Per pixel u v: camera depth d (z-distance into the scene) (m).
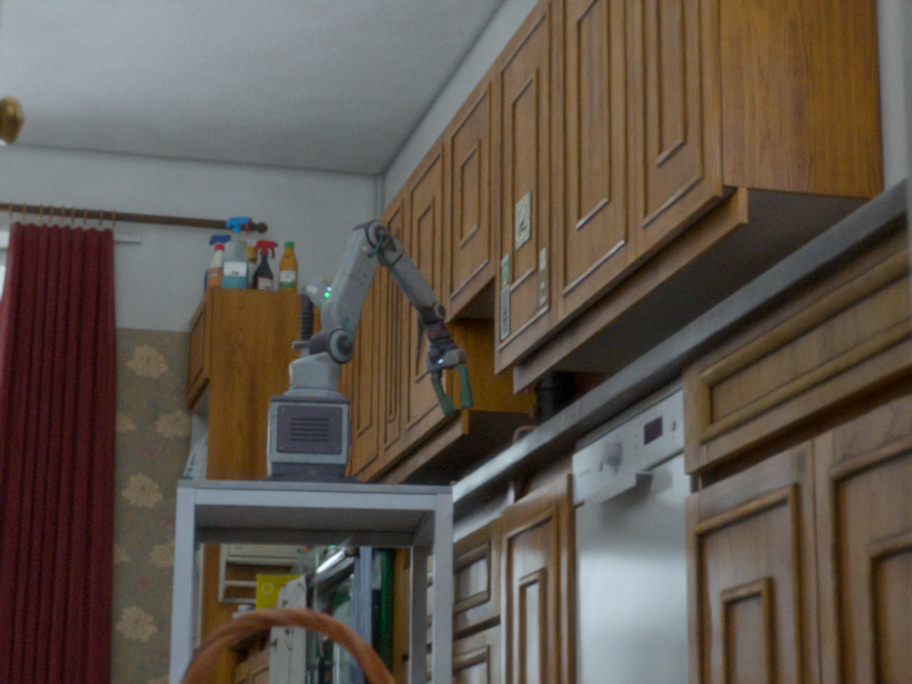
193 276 8.561
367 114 8.123
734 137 4.000
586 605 3.644
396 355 6.661
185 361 8.471
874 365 2.546
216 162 8.694
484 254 5.647
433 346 4.741
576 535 3.727
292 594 5.788
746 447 2.954
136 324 8.457
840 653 2.580
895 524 2.464
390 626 5.094
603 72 4.699
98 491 8.119
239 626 1.981
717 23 4.048
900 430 2.465
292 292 8.043
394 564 5.131
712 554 3.036
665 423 3.293
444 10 7.119
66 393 8.239
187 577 4.073
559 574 3.767
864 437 2.560
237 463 7.840
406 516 4.447
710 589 3.035
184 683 1.937
